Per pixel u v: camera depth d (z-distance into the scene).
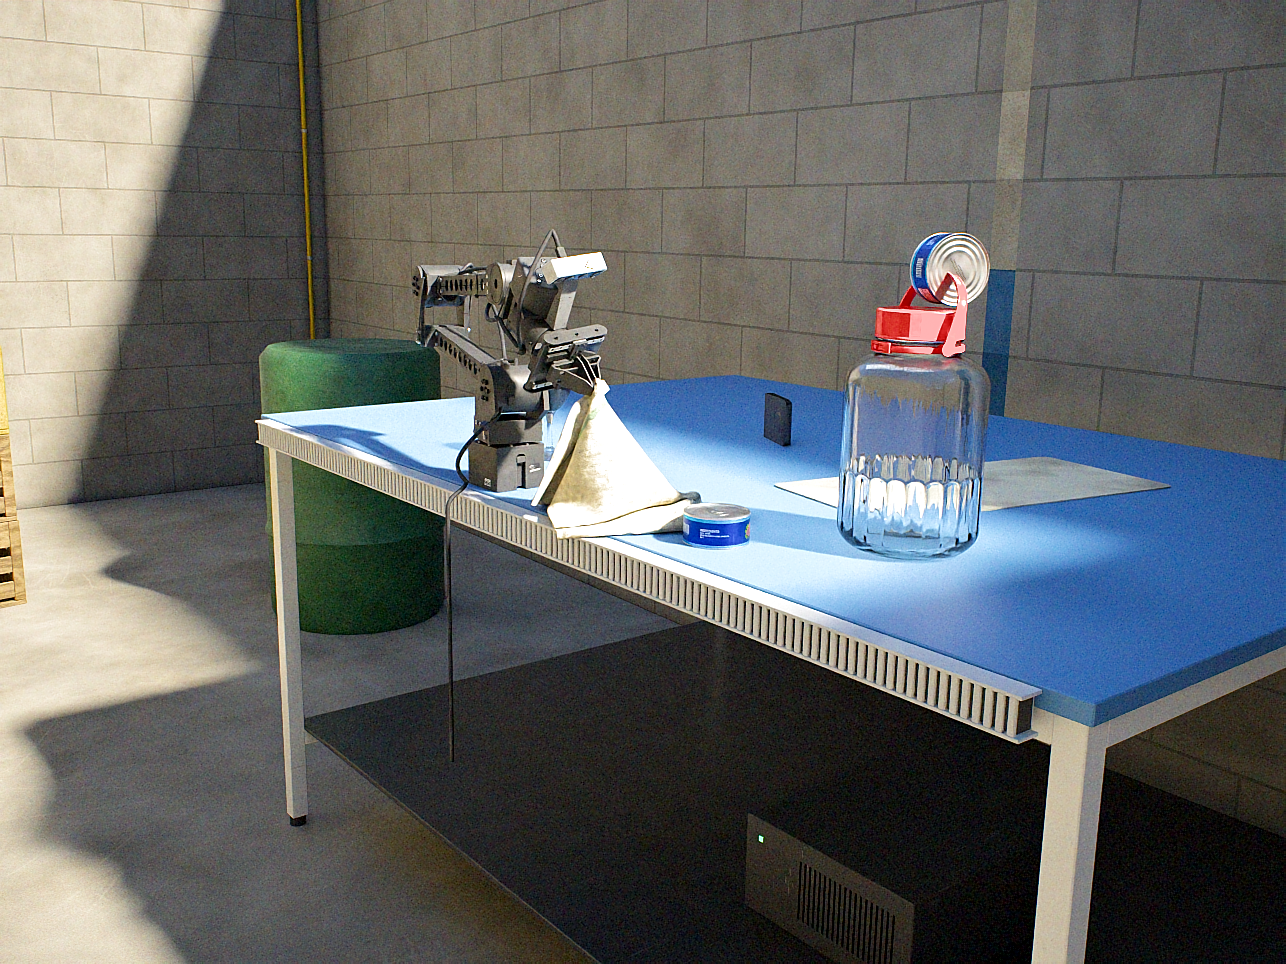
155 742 3.044
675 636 3.195
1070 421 2.727
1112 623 1.242
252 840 2.573
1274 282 2.332
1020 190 2.764
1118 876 2.044
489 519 1.733
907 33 2.973
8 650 3.667
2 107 5.093
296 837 2.588
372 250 5.594
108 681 3.436
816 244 3.302
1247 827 2.221
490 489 1.803
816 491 1.825
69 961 2.148
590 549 1.547
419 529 3.897
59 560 4.627
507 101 4.500
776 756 2.483
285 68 5.752
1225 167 2.383
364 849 2.543
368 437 2.228
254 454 5.996
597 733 2.580
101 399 5.529
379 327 5.628
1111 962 1.804
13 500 4.027
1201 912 1.941
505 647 3.762
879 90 3.064
